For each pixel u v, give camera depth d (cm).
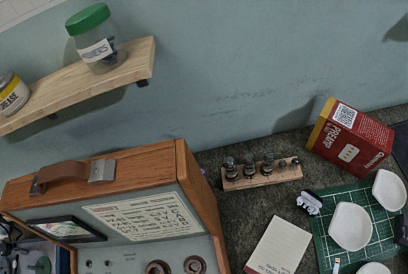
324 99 50.4
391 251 38.1
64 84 20.1
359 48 37.0
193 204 24.9
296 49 34.4
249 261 39.4
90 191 19.8
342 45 35.5
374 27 32.4
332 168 51.6
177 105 38.7
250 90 41.0
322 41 33.9
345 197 46.7
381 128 40.3
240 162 53.4
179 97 37.1
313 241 41.8
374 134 39.4
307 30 31.1
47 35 17.9
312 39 33.1
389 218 42.7
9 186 19.7
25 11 14.0
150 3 20.9
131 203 22.8
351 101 54.6
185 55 29.8
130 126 39.3
